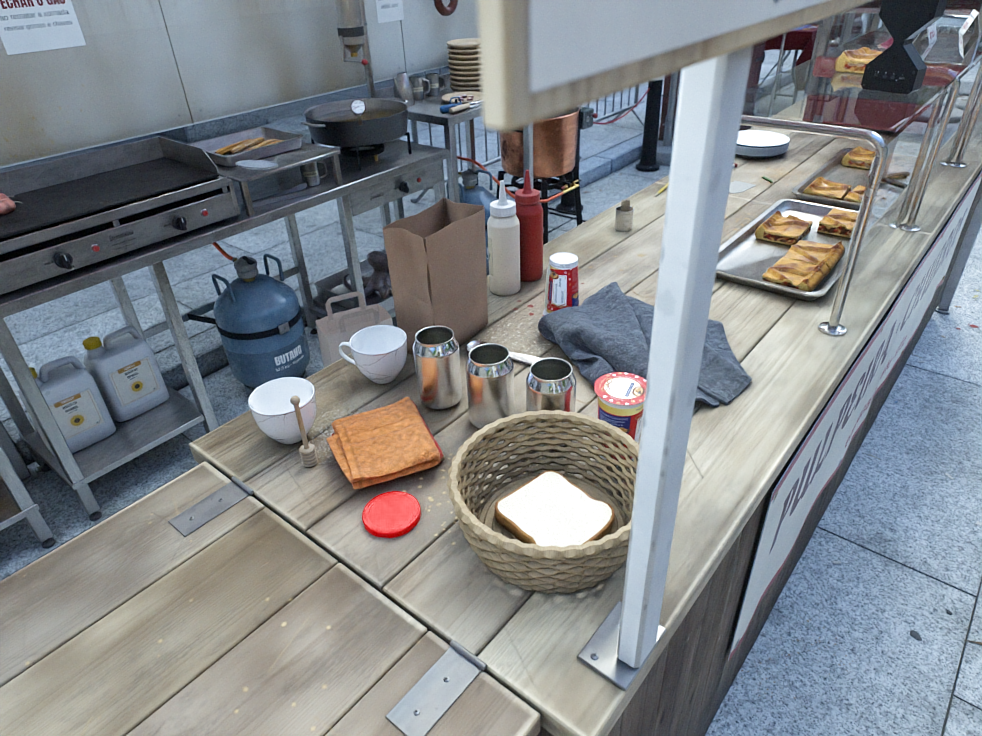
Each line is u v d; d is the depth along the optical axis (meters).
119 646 0.673
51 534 1.941
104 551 0.779
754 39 0.319
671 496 0.517
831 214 1.494
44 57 1.905
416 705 0.608
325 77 2.626
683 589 0.702
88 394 2.024
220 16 2.242
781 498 1.074
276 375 2.428
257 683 0.633
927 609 1.674
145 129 2.174
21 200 1.891
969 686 1.506
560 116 3.541
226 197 2.024
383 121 2.403
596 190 4.409
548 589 0.684
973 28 1.675
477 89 2.986
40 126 1.950
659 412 0.461
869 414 1.956
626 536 0.652
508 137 3.325
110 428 2.118
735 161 1.938
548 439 0.837
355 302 2.601
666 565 0.575
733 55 0.338
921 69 1.089
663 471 0.486
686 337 0.423
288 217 2.639
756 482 0.832
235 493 0.849
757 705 1.485
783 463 0.888
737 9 0.293
